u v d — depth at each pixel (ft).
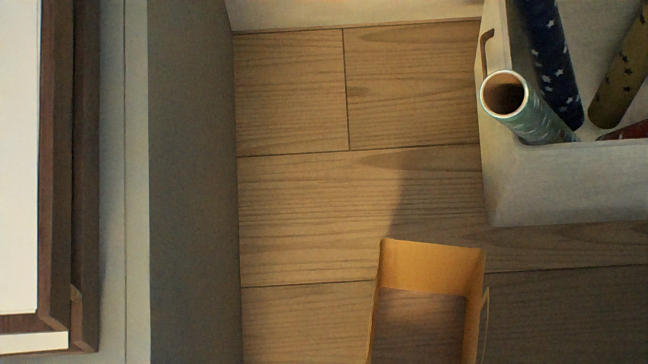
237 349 4.892
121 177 2.938
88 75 2.868
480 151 5.352
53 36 2.548
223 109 4.892
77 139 2.777
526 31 4.670
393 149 5.364
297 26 5.537
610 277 5.176
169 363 3.087
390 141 5.375
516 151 4.243
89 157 2.825
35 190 2.598
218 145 4.614
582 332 5.111
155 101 3.108
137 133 2.970
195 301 3.670
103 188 2.931
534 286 5.172
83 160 2.763
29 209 2.586
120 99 2.996
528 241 5.229
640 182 4.654
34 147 2.626
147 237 2.893
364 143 5.375
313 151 5.370
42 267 2.404
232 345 4.702
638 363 5.068
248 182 5.335
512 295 5.163
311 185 5.324
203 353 3.790
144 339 2.822
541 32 4.644
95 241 2.837
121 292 2.856
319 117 5.415
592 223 5.246
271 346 5.124
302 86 5.460
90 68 2.895
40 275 2.400
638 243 5.216
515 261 5.205
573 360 5.078
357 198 5.303
